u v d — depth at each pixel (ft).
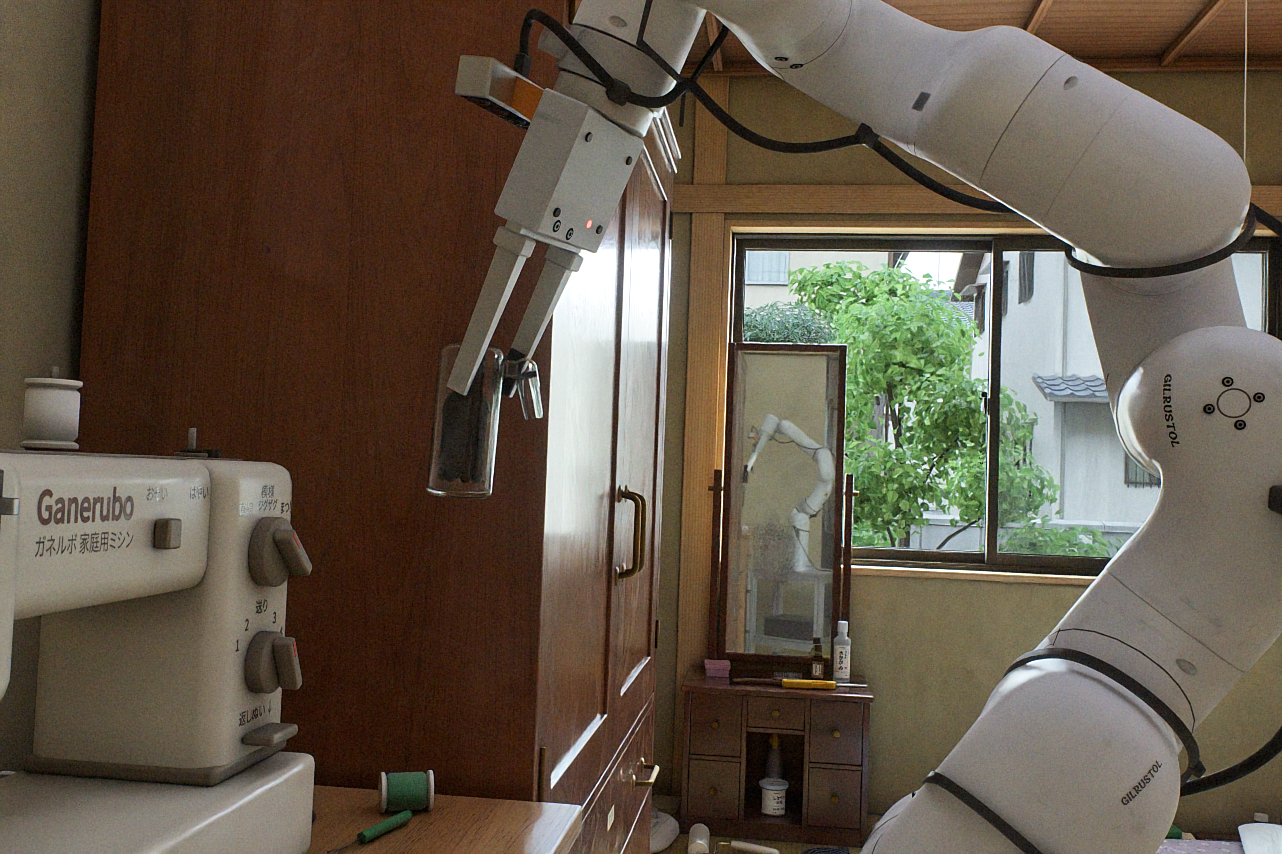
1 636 1.702
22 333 3.366
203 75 3.557
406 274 3.436
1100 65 11.229
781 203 11.615
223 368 3.498
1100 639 1.885
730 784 10.296
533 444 3.357
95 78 3.680
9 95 3.280
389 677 3.378
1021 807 1.663
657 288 6.224
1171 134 1.860
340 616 3.408
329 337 3.458
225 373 3.496
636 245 5.179
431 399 3.406
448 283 3.417
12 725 3.374
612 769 4.894
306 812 2.605
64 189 3.540
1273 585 1.765
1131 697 1.696
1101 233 1.925
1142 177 1.853
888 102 2.301
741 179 11.741
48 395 2.238
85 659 2.388
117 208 3.572
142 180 3.566
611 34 2.209
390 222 3.451
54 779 2.356
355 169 3.475
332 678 3.401
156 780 2.352
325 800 3.147
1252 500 1.732
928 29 2.298
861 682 10.847
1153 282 1.987
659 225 6.229
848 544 11.159
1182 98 11.205
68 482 1.900
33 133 3.388
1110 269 1.964
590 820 4.366
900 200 11.458
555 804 3.188
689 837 9.865
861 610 11.357
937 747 11.192
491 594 3.351
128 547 2.077
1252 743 10.815
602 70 2.194
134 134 3.578
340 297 3.460
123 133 3.583
